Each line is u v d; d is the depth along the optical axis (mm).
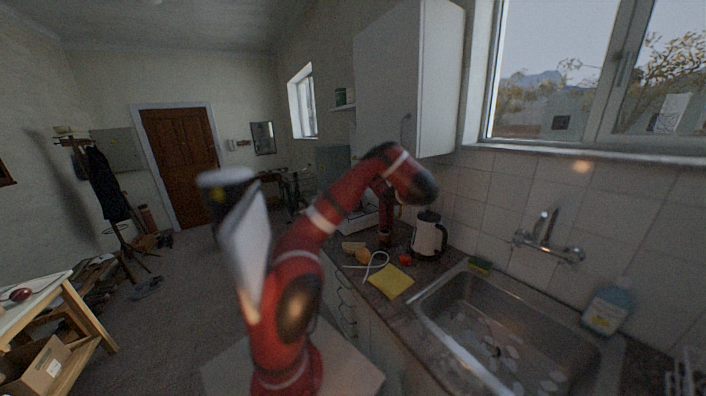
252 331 381
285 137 3739
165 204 2974
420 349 556
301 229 546
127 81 2378
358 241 1148
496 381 457
